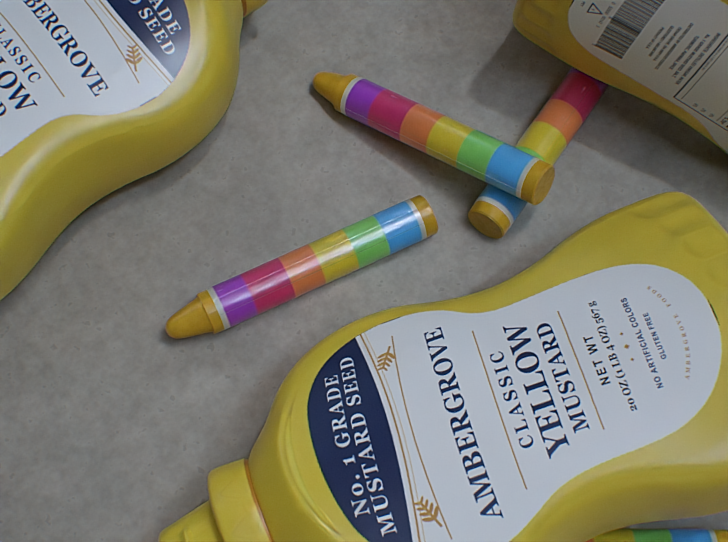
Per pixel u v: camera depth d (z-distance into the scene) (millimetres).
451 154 424
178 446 403
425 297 425
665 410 337
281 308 423
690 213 367
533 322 356
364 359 363
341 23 471
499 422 342
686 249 356
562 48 425
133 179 425
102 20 406
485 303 365
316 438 348
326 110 455
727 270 349
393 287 427
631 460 334
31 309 422
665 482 334
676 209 370
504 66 464
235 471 357
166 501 395
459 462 339
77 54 401
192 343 417
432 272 429
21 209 388
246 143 449
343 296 425
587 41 412
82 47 402
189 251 431
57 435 404
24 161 388
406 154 448
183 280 427
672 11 383
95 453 401
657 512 348
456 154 422
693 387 338
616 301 353
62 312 421
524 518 333
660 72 407
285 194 441
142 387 411
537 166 411
